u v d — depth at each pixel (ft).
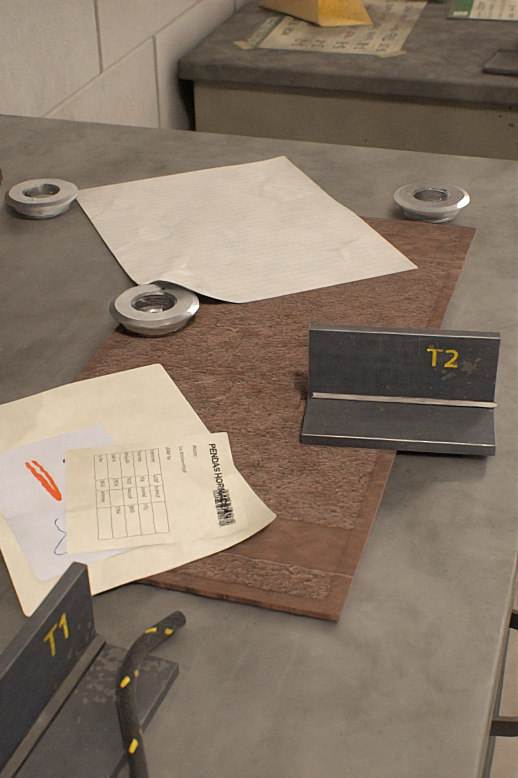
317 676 1.907
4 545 2.167
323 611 2.006
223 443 2.424
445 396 2.490
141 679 1.873
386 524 2.232
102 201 3.543
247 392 2.599
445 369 2.455
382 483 2.309
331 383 2.510
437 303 2.933
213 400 2.574
